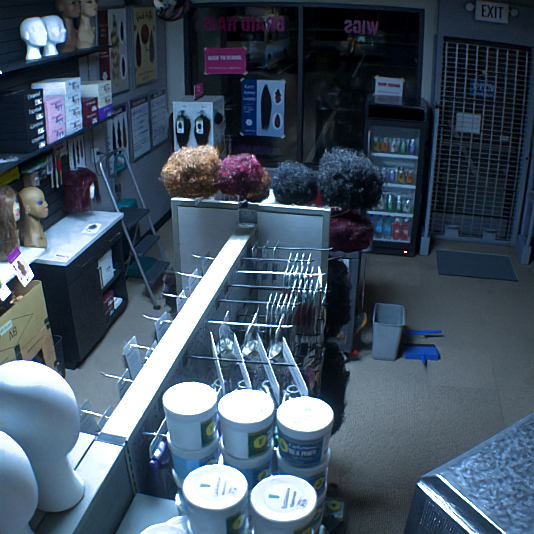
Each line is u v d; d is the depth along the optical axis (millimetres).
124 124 5185
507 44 5208
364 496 2891
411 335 4297
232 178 2005
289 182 2176
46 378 869
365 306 4776
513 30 4963
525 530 1497
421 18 5293
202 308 1622
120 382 1438
